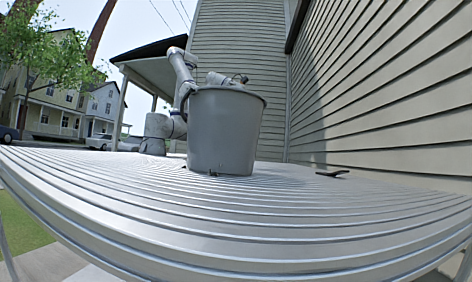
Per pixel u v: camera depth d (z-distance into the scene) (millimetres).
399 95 554
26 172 144
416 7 321
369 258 87
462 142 229
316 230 141
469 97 187
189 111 527
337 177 625
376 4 584
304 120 2142
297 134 2428
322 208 216
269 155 2976
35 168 178
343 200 253
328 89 1398
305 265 92
